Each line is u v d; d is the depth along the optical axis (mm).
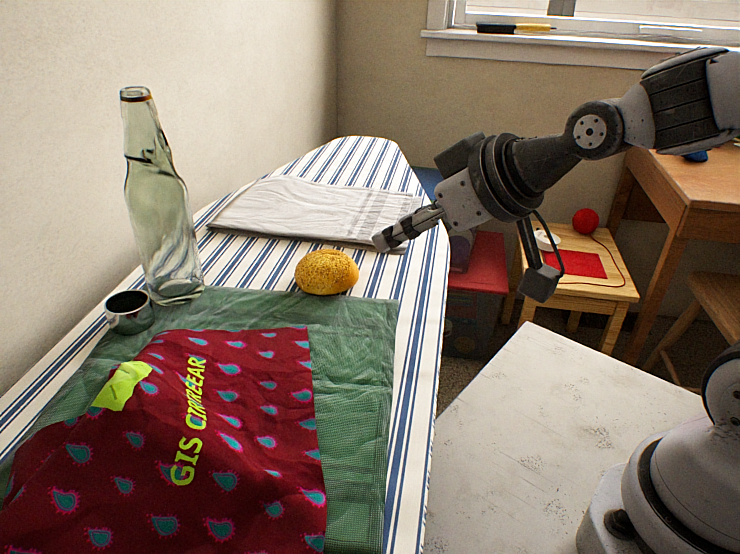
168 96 759
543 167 352
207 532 337
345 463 396
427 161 1879
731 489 304
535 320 2002
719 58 272
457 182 393
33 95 515
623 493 383
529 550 428
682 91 283
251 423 416
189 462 348
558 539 436
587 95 1662
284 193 792
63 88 554
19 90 497
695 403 573
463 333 1924
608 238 1676
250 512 347
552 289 412
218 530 339
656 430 539
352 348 510
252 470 361
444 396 1652
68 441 341
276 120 1229
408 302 579
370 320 547
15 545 298
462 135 1805
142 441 344
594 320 2011
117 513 325
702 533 330
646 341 1909
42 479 327
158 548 325
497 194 377
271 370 471
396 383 472
